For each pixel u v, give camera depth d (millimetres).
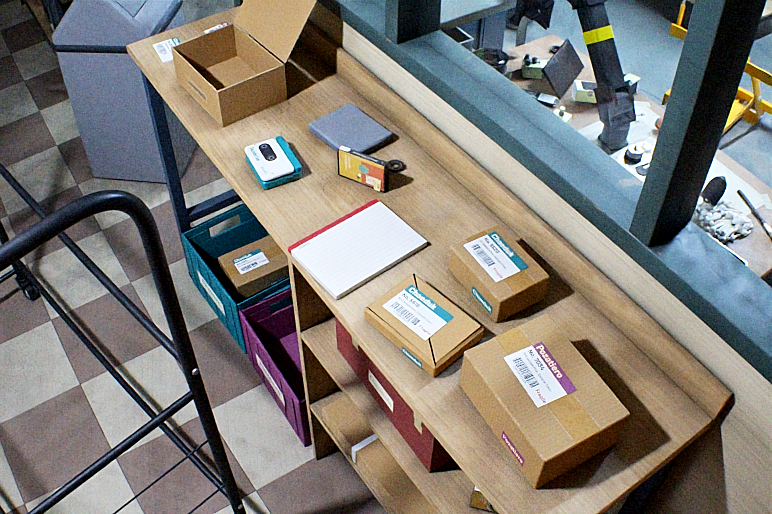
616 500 1112
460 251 1377
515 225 1480
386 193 1566
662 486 1431
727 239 1545
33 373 2316
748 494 1214
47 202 2855
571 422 1103
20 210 2825
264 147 1612
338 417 1830
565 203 1348
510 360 1179
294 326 2383
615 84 1675
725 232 1544
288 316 2334
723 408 1184
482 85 1493
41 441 2151
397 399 1459
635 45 3644
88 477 1324
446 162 1601
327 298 1381
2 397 2250
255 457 2143
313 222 1509
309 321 1700
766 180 2974
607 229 1265
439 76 1512
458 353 1275
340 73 1842
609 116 1692
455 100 1493
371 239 1461
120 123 2713
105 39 2450
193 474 2100
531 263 1358
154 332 1447
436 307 1320
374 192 1568
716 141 1111
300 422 2070
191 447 2159
